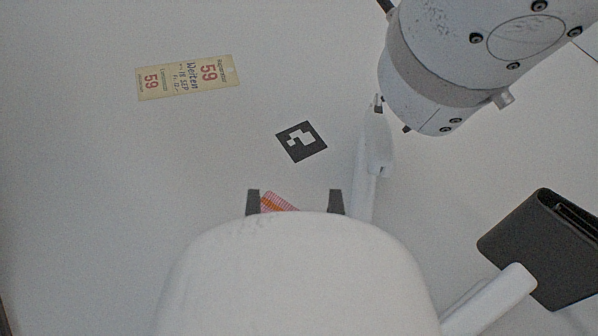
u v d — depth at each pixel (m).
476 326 0.280
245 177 0.411
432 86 0.220
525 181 0.438
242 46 0.505
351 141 0.445
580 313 0.369
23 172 0.392
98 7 0.518
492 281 0.286
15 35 0.481
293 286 0.091
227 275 0.096
